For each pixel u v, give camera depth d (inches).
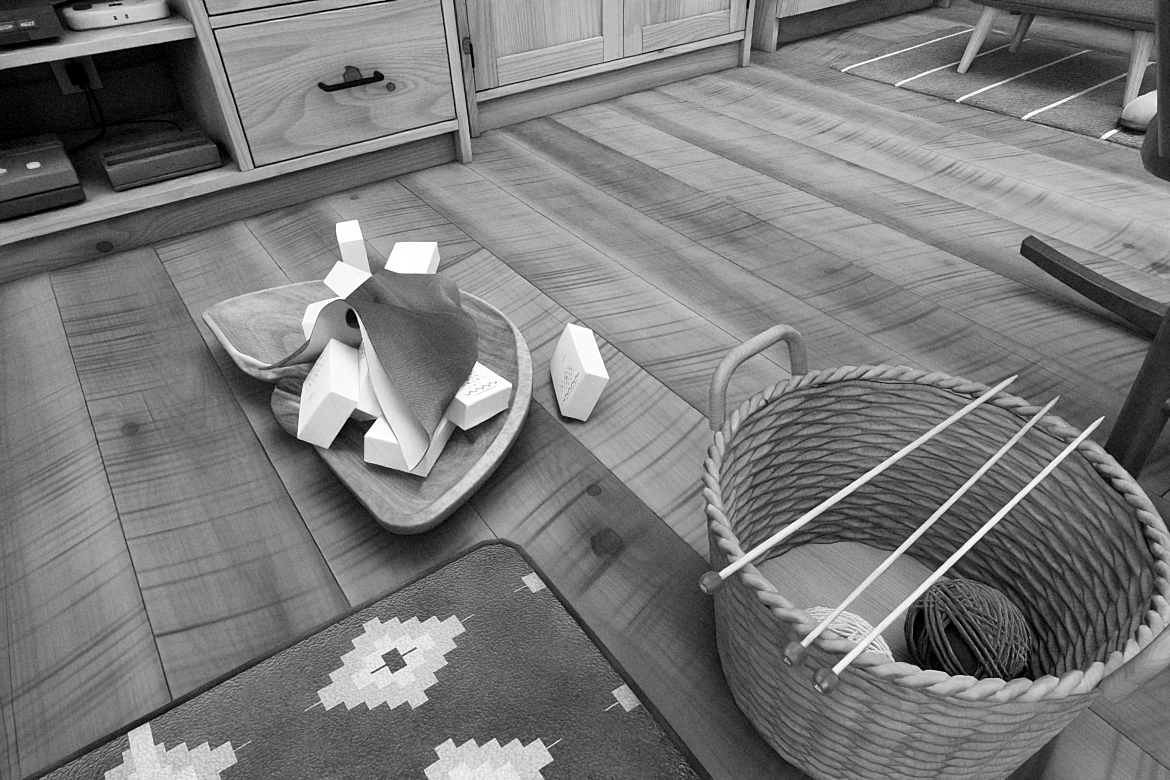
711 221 51.00
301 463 33.57
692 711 24.05
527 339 40.66
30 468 33.83
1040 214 50.40
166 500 32.04
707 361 38.64
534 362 39.01
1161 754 22.58
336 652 25.79
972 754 18.52
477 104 64.14
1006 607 22.84
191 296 45.23
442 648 25.78
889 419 25.92
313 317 36.02
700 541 29.46
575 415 34.95
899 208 51.70
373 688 24.71
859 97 69.97
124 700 24.91
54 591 28.47
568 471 32.69
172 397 37.59
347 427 32.90
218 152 50.91
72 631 27.06
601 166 58.98
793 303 42.68
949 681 16.29
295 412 33.31
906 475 26.72
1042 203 51.68
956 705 16.56
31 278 47.54
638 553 29.08
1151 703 23.82
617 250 48.18
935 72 74.32
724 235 49.36
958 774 19.32
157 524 30.98
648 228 50.46
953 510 26.21
